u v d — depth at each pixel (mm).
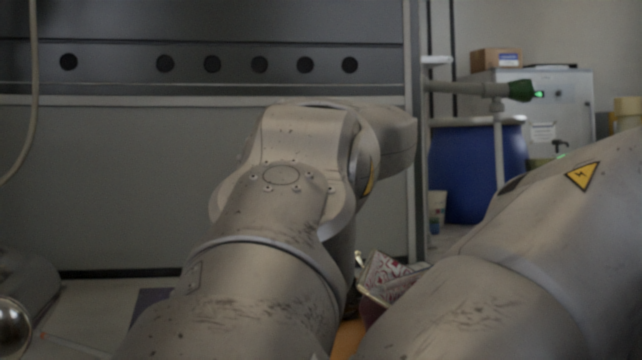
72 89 1142
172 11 1207
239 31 1232
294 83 1242
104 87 1156
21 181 1099
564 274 216
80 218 1114
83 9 1168
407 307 212
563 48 4887
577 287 214
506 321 200
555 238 226
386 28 1303
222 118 1203
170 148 1171
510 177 1760
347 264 286
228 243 250
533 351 195
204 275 235
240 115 1211
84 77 1150
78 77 1148
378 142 385
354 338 778
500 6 4813
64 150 1125
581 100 4143
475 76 4297
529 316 202
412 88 1297
